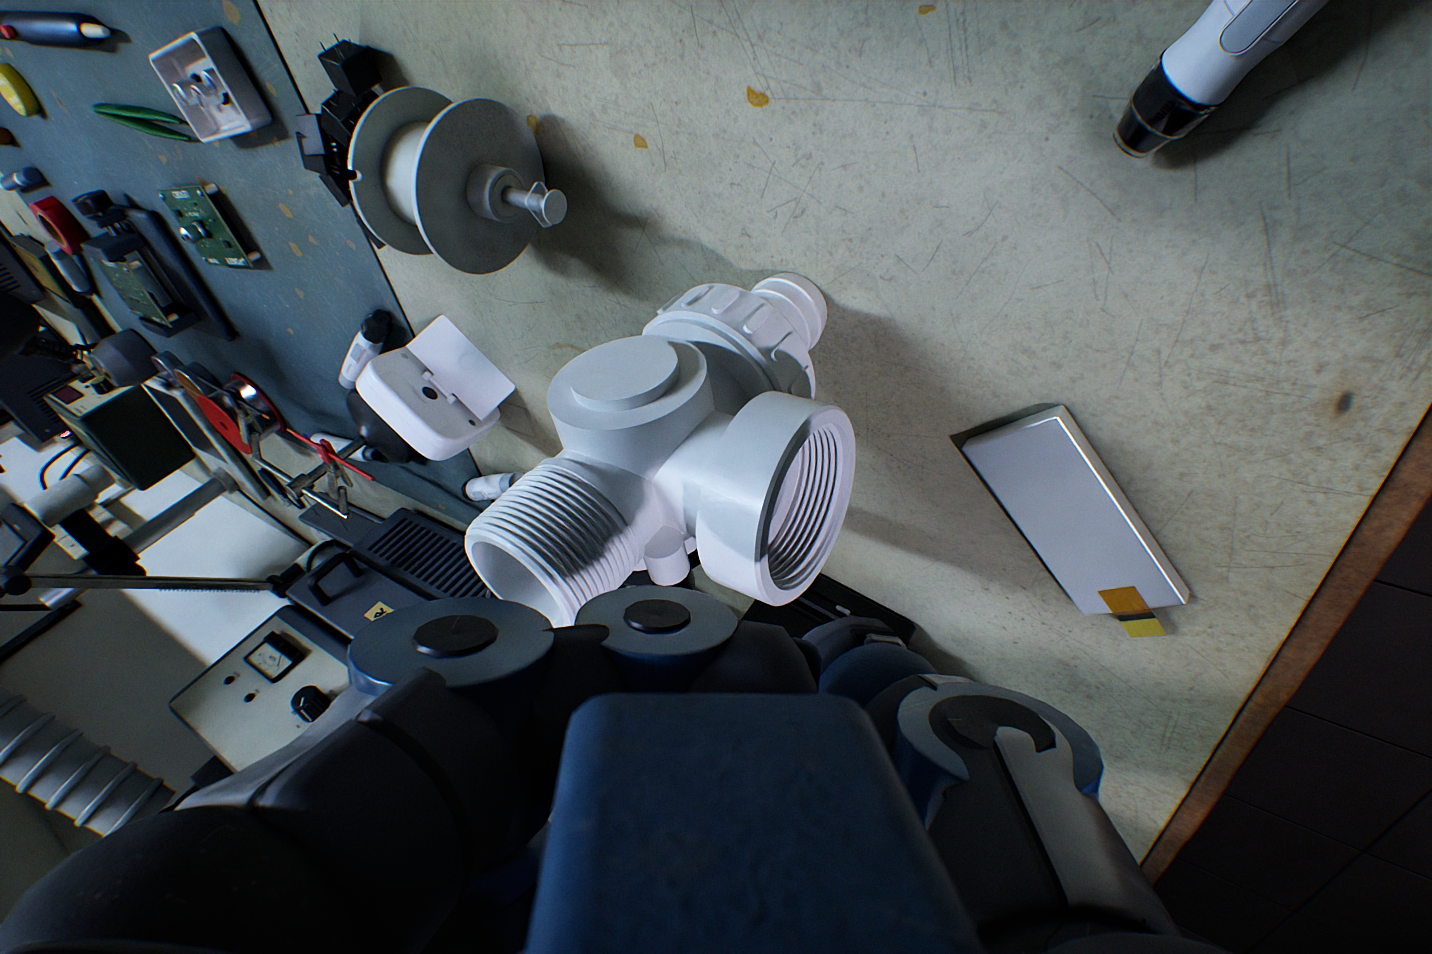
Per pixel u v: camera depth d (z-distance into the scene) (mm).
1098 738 351
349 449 570
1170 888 1780
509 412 476
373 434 576
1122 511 254
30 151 678
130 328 879
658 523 216
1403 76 153
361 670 77
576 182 312
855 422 310
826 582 388
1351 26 153
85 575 778
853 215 249
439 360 442
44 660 1021
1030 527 282
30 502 852
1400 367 187
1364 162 166
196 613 1045
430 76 321
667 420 199
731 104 248
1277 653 265
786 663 91
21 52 547
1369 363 190
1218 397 219
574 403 209
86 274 838
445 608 92
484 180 282
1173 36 171
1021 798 81
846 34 213
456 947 80
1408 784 1194
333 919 53
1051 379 246
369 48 331
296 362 631
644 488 207
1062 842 75
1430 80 151
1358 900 1434
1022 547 302
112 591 1110
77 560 1139
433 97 302
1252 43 148
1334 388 199
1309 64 161
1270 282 192
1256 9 144
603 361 215
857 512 346
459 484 596
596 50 265
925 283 251
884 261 254
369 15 317
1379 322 184
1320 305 189
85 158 609
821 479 227
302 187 439
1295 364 201
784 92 235
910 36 204
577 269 348
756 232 277
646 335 231
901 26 203
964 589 338
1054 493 265
